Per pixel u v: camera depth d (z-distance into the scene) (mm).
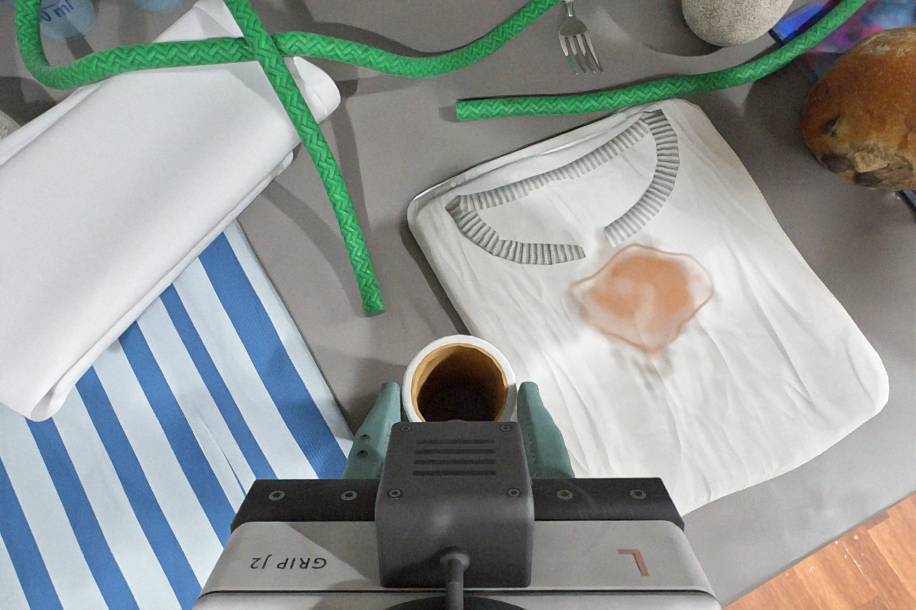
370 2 408
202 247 323
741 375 328
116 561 308
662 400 322
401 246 361
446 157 377
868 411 319
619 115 376
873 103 330
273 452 309
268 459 312
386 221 365
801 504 322
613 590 119
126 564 307
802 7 404
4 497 315
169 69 310
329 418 320
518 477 120
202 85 313
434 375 281
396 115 385
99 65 297
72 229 286
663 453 317
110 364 335
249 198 340
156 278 287
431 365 257
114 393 331
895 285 355
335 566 126
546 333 332
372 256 359
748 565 314
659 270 337
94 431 325
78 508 315
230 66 317
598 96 373
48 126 315
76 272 277
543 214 347
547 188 352
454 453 128
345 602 117
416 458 127
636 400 324
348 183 372
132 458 321
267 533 136
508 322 335
